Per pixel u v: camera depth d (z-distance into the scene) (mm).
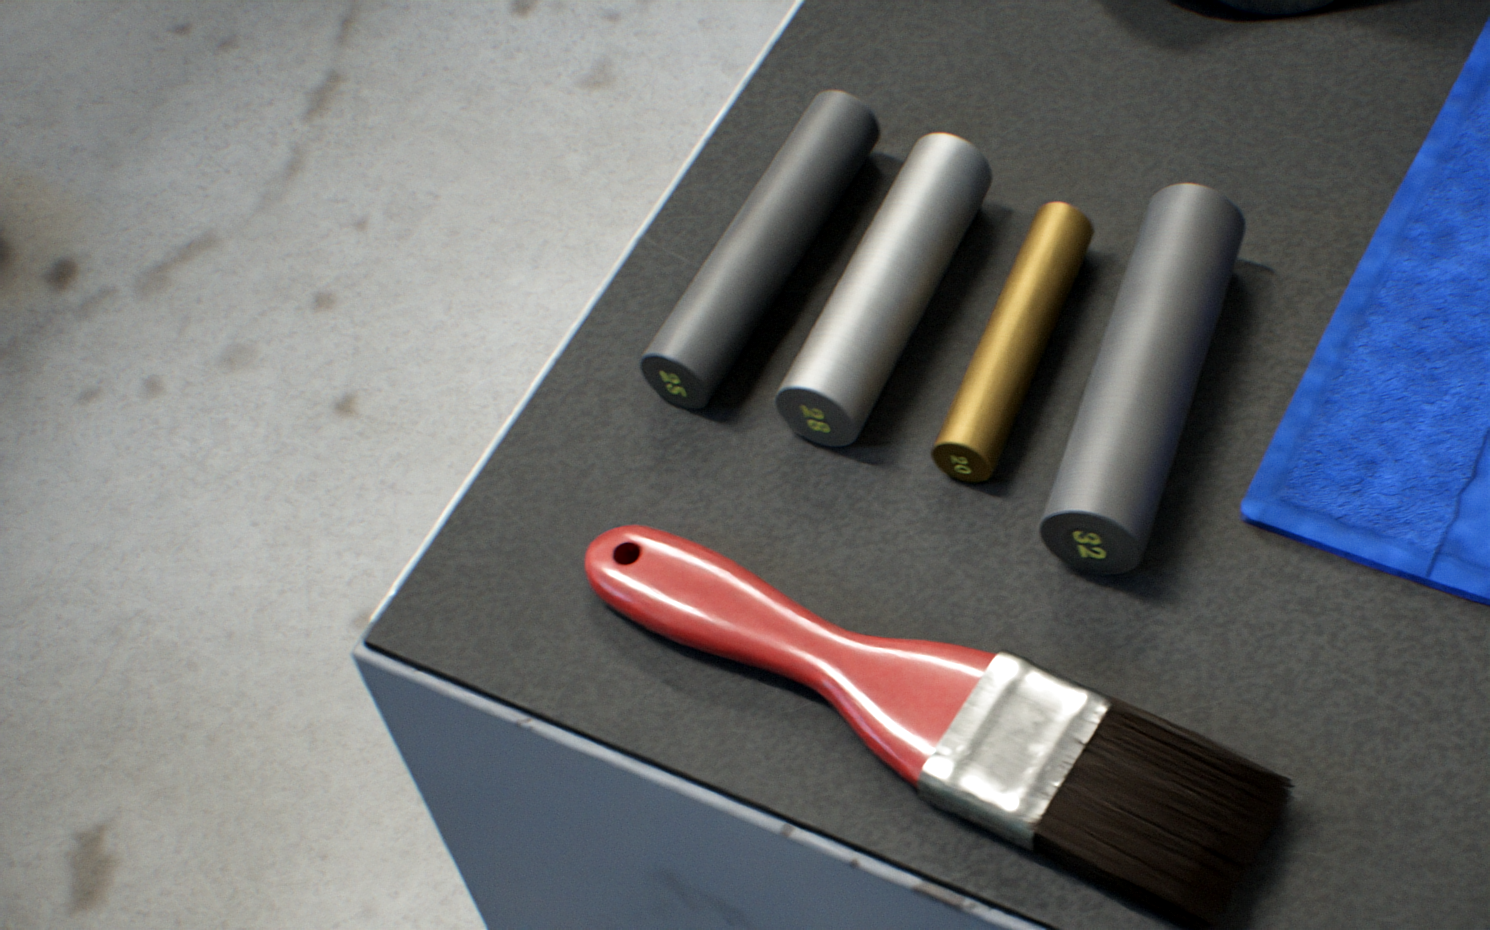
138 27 2144
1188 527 773
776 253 806
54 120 2095
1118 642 754
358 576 1860
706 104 2077
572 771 764
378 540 1875
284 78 2109
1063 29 877
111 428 1935
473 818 840
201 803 1770
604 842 803
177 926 1724
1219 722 739
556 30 2125
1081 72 867
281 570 1865
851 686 734
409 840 1750
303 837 1754
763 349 813
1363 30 872
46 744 1799
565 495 787
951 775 715
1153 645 753
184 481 1908
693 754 740
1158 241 790
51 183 2060
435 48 2119
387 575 1859
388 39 2126
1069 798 711
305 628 1839
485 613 767
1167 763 718
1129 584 764
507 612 767
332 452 1916
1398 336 802
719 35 2115
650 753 741
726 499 785
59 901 1736
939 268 806
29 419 1942
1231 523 773
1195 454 787
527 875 864
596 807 780
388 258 2009
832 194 824
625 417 802
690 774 737
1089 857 700
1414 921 706
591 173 2045
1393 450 780
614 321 821
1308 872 714
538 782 785
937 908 724
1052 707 725
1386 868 714
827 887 749
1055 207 813
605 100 2084
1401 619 754
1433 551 761
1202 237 790
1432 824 720
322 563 1867
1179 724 739
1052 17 880
